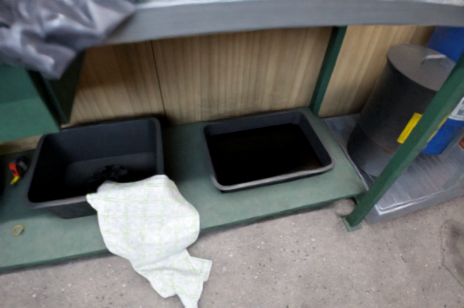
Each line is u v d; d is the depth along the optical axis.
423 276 0.972
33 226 0.822
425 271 0.984
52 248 0.783
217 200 0.923
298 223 1.101
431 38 1.028
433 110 0.631
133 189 0.753
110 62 0.895
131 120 0.938
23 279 0.892
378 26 1.059
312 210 1.142
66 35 0.233
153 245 0.835
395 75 0.856
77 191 0.912
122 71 0.933
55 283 0.897
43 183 0.813
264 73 1.103
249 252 1.016
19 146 1.039
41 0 0.215
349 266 0.995
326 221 1.112
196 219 0.869
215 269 0.970
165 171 0.990
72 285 0.899
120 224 0.770
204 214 0.887
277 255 1.013
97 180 0.946
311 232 1.078
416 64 0.854
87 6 0.230
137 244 0.811
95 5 0.230
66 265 0.942
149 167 0.993
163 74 0.987
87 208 0.807
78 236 0.814
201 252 1.007
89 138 0.939
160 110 1.107
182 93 1.073
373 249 1.040
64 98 0.391
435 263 1.005
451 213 1.156
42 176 0.817
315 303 0.908
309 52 1.080
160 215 0.817
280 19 0.309
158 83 1.010
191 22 0.286
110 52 0.868
